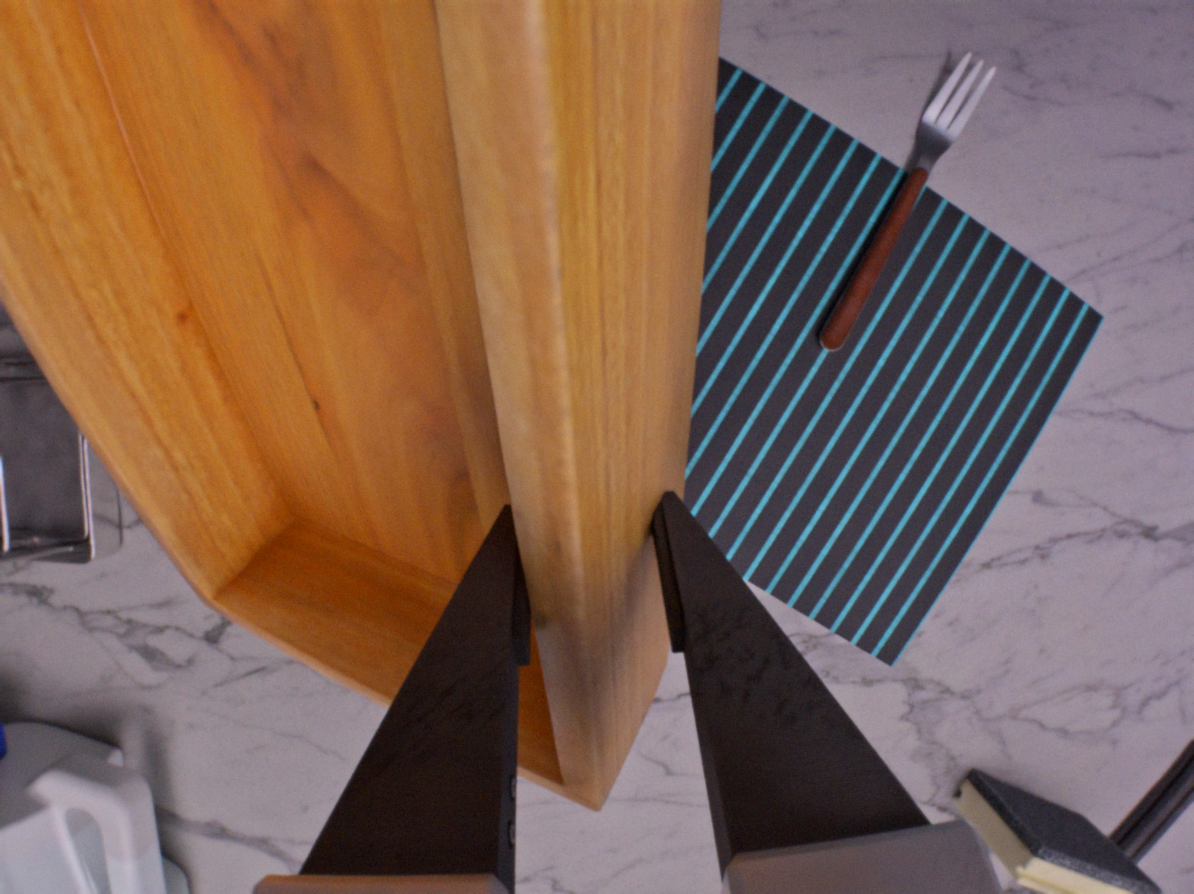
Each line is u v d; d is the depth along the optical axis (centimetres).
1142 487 38.9
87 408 14.8
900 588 40.0
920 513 39.5
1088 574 39.7
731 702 8.8
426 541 19.6
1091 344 38.2
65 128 12.1
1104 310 37.9
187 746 43.1
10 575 42.4
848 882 6.5
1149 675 40.2
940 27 36.5
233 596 20.4
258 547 21.8
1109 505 39.2
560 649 10.9
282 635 19.4
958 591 40.1
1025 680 40.5
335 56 9.9
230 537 20.5
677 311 9.9
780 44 37.1
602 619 10.9
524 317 6.4
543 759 16.7
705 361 39.1
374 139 10.8
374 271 12.9
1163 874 41.8
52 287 13.1
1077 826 38.1
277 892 6.7
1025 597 40.0
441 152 10.4
